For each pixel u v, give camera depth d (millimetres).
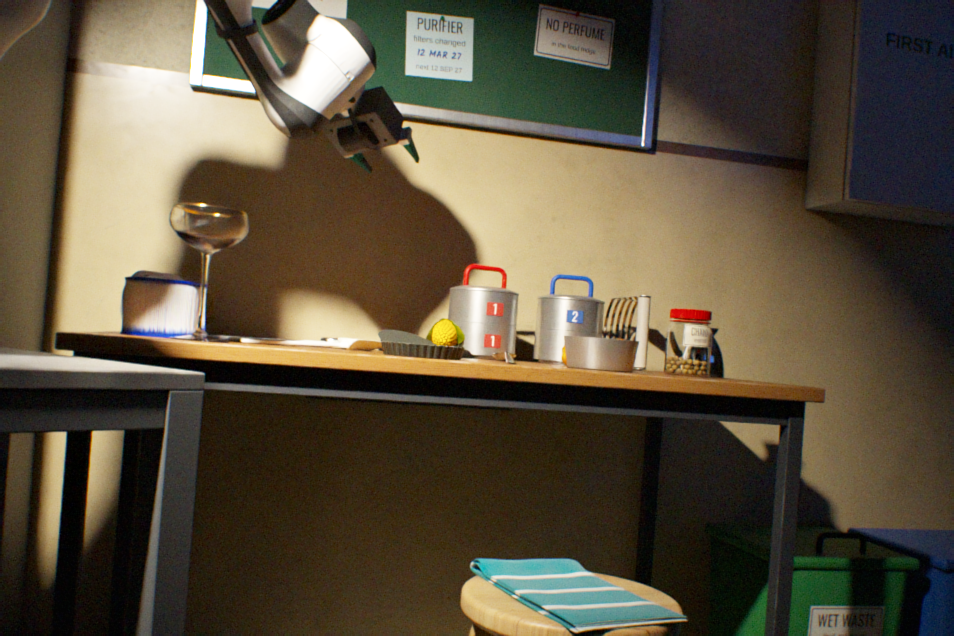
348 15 1714
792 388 1326
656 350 1881
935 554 1681
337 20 1297
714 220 1910
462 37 1764
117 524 1592
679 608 1185
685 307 1896
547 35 1804
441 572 1777
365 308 1740
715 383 1297
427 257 1768
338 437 1729
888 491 2011
